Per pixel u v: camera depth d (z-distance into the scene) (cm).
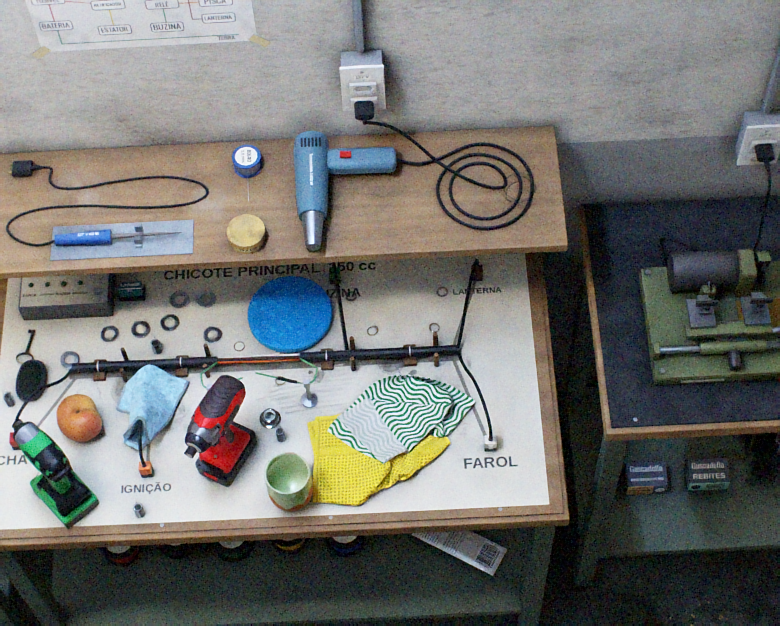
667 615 350.3
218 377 270.4
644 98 271.0
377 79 256.7
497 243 264.3
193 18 247.5
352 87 257.3
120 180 272.4
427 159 273.4
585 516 326.1
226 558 338.5
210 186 271.8
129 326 299.5
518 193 268.7
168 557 339.2
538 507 278.6
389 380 290.6
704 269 279.7
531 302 299.9
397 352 292.0
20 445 263.4
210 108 268.4
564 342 349.0
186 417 289.4
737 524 339.6
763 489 343.5
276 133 275.6
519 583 334.2
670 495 343.4
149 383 288.4
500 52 258.4
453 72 262.5
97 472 284.2
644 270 287.9
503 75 263.8
